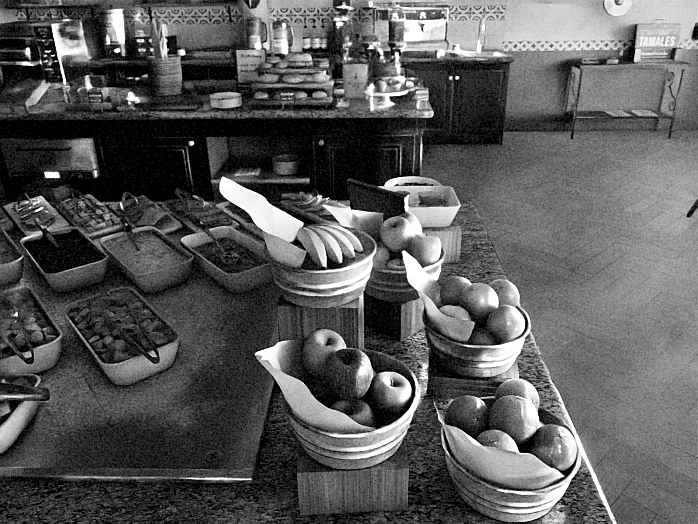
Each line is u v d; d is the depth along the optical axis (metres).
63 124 3.834
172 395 1.219
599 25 6.432
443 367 1.192
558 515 0.922
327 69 4.010
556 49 6.549
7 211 2.108
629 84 6.693
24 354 1.238
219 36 6.583
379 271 1.282
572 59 6.593
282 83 3.971
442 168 5.674
